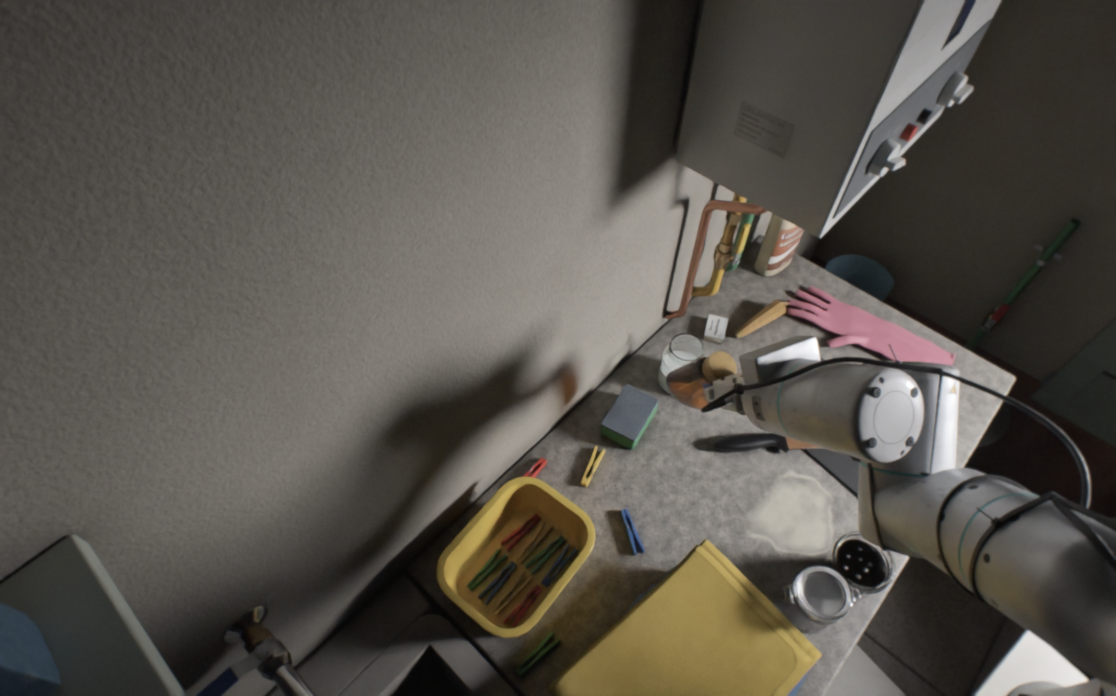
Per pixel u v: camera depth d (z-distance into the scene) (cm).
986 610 175.5
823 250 194.7
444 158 55.5
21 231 34.4
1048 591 45.9
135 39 33.4
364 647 90.5
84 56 32.1
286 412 58.6
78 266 37.6
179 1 33.9
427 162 54.3
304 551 74.2
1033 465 186.8
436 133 53.1
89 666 42.2
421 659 91.8
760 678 83.8
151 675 41.9
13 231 34.1
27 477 42.7
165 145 37.5
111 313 40.8
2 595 44.9
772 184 77.7
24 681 38.6
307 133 44.2
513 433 100.6
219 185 41.5
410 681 93.4
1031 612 47.4
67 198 35.2
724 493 104.3
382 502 81.6
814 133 69.8
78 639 43.2
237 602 69.8
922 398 69.1
